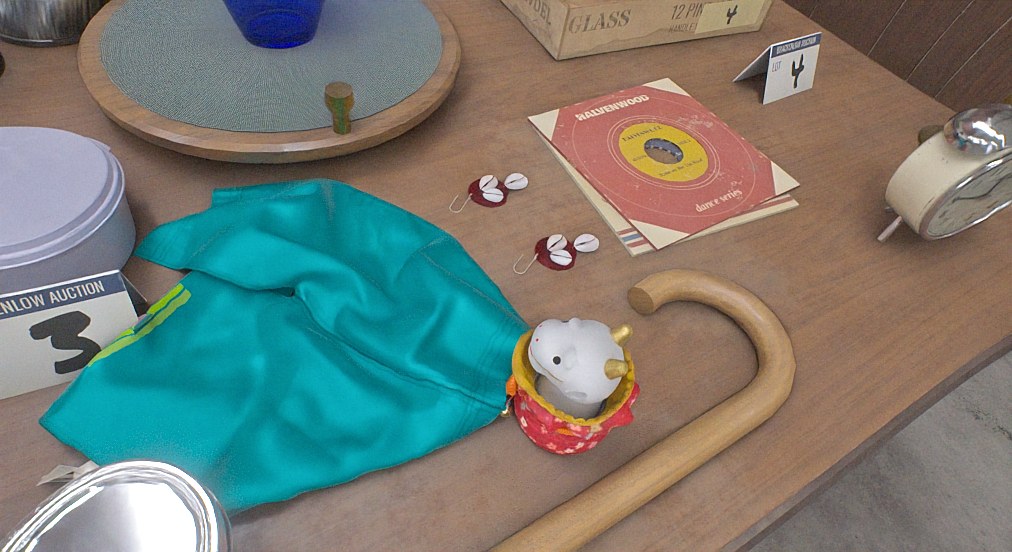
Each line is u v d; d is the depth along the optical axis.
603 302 0.424
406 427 0.330
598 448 0.353
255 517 0.302
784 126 0.603
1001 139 0.410
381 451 0.319
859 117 0.638
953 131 0.425
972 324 0.461
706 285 0.420
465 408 0.335
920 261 0.500
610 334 0.307
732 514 0.338
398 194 0.465
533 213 0.472
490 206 0.469
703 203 0.499
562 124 0.543
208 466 0.312
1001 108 0.417
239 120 0.435
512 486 0.331
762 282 0.458
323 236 0.411
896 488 1.191
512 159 0.511
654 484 0.322
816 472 0.362
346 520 0.308
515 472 0.337
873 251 0.500
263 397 0.338
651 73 0.632
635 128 0.555
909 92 0.692
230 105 0.445
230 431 0.325
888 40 1.855
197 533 0.216
